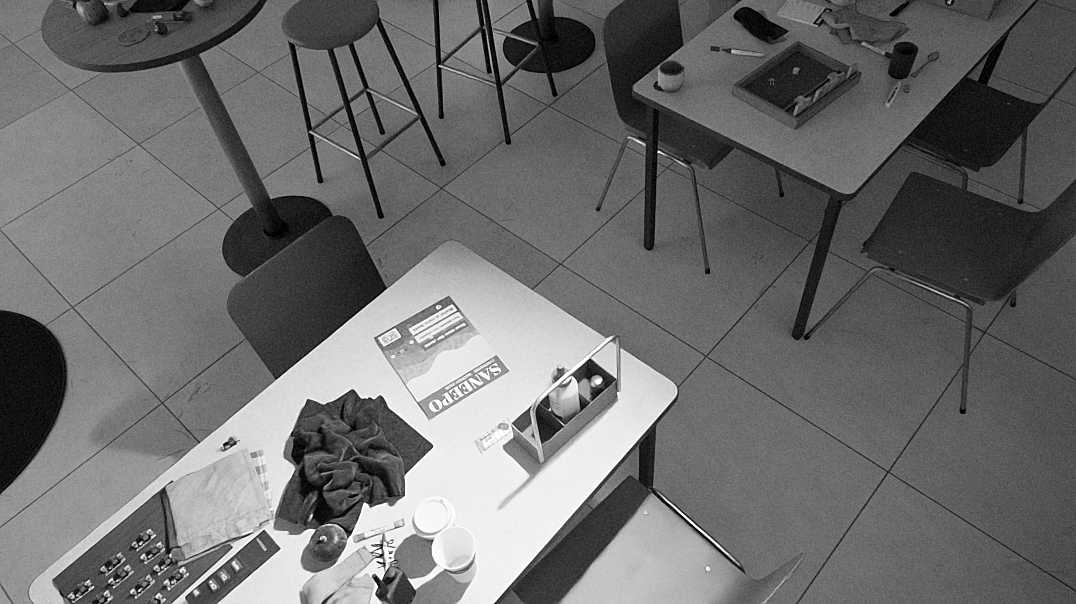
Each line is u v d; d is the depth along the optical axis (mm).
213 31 2224
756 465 2433
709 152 2650
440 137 3487
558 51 3770
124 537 1639
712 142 2679
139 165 3520
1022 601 2137
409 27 4031
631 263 2965
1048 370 2560
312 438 1674
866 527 2291
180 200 3360
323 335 2199
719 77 2426
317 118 3633
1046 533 2243
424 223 3172
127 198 3392
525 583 1818
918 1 2592
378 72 3815
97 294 3066
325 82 3797
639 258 2977
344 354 1889
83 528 2468
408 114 3602
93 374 2831
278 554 1597
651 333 2763
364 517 1632
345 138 3531
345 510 1608
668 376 2651
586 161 3325
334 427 1693
